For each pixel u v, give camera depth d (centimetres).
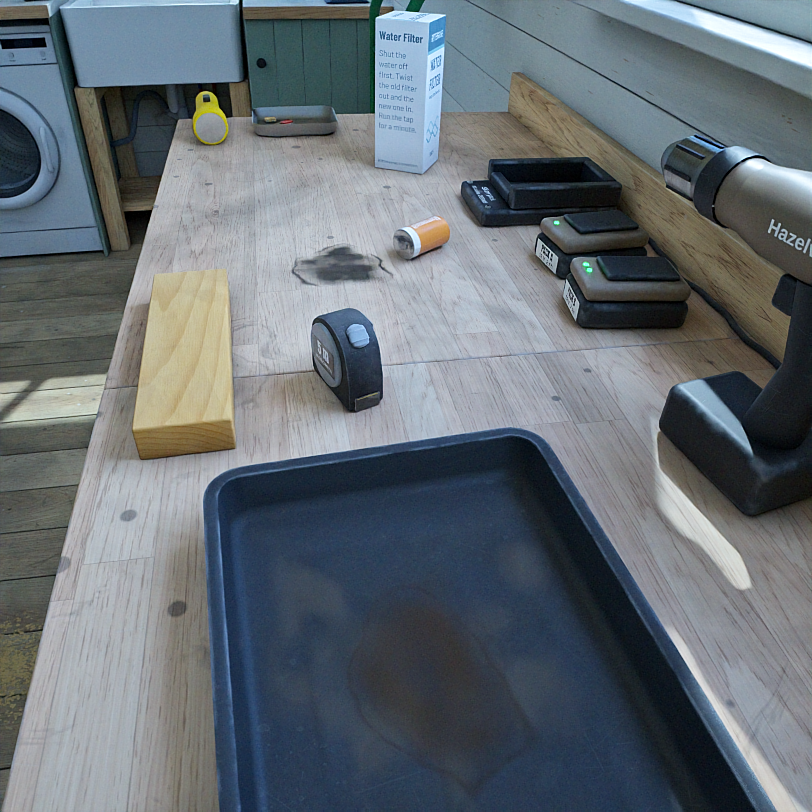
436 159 102.6
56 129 241.6
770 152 63.1
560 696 35.7
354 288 70.6
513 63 126.7
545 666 37.1
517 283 72.6
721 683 36.8
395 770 32.5
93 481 47.5
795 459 44.8
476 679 36.4
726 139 69.2
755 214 41.3
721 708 35.6
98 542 43.2
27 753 32.5
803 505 47.8
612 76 90.9
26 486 170.3
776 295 43.5
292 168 98.5
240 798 28.3
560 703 35.4
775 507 46.7
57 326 229.9
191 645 37.7
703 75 71.7
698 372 60.5
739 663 37.8
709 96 71.1
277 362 59.6
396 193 91.8
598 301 64.3
